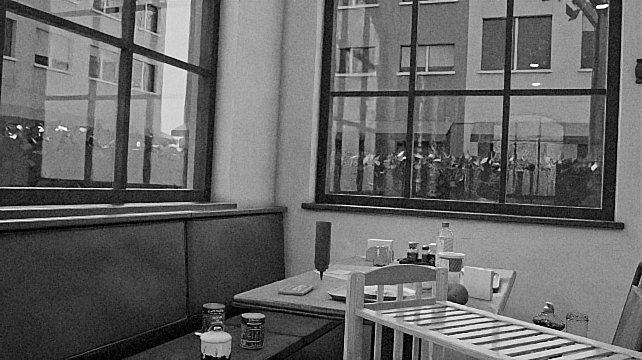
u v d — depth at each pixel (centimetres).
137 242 204.8
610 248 261.2
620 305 259.0
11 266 155.9
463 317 116.1
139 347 214.5
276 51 317.3
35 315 161.9
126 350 207.7
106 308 188.2
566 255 267.9
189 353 208.5
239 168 284.9
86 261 181.5
